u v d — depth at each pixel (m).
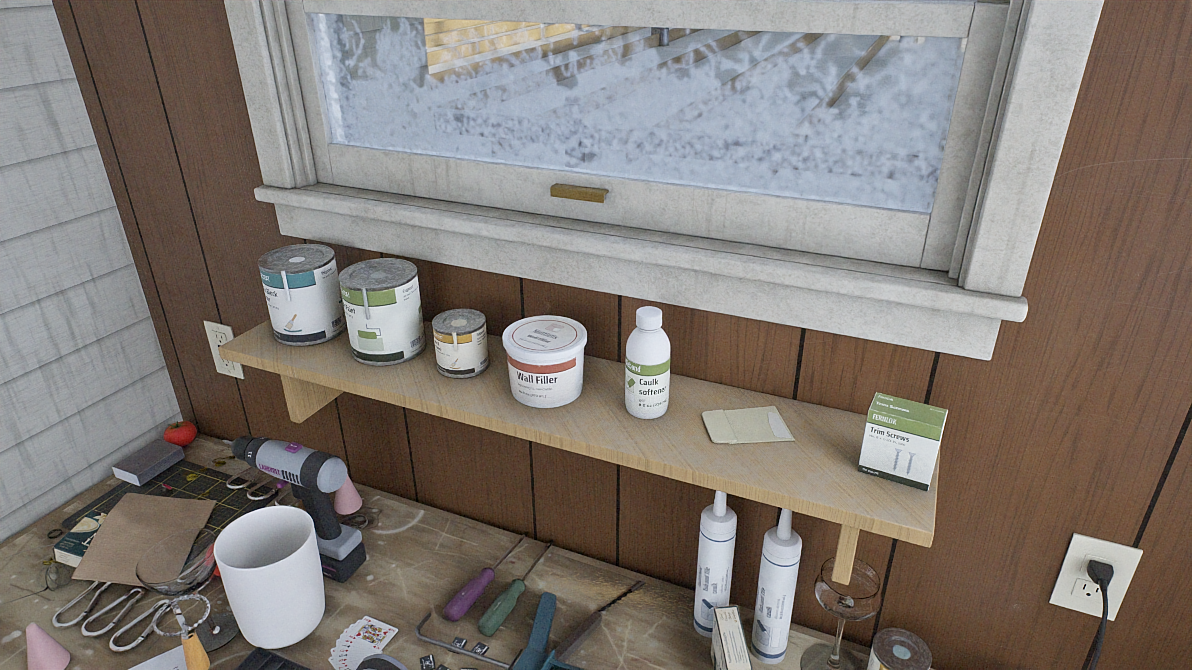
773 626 1.053
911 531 0.789
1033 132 0.755
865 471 0.864
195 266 1.404
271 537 1.160
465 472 1.339
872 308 0.899
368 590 1.217
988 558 0.990
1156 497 0.870
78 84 1.323
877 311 0.898
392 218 1.121
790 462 0.885
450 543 1.308
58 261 1.346
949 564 1.017
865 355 0.941
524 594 1.206
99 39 1.255
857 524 0.812
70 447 1.427
